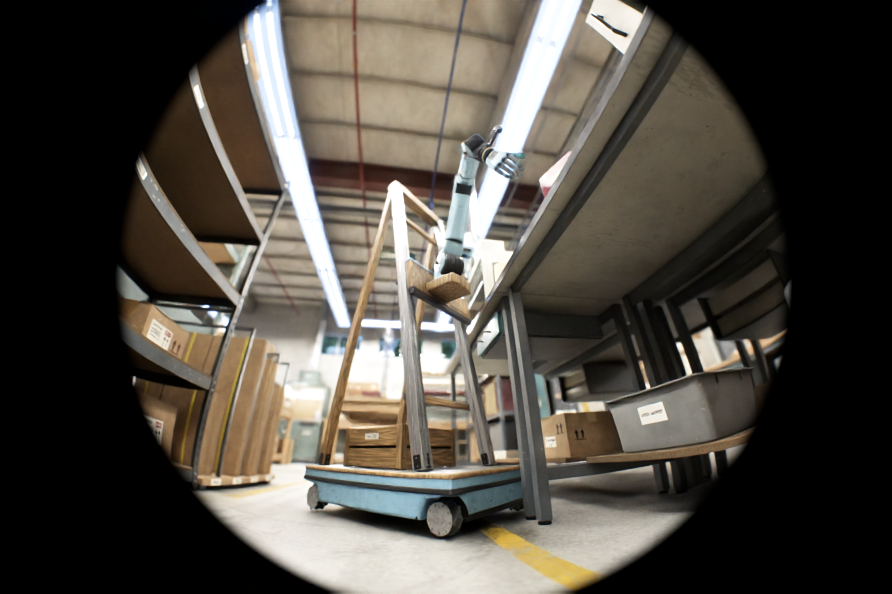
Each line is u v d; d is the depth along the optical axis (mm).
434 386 7158
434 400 1155
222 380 1568
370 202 4555
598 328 1425
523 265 1137
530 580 413
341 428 6220
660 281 1166
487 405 4395
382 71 3012
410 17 2567
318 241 4213
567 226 893
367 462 1079
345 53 2821
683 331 1304
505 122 2746
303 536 661
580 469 913
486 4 2479
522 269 1161
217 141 1064
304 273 6334
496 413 3755
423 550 618
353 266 6192
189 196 1306
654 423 767
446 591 388
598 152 710
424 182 4147
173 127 982
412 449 913
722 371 666
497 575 452
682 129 641
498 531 772
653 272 1202
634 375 1254
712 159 708
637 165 741
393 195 1750
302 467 4102
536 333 1348
